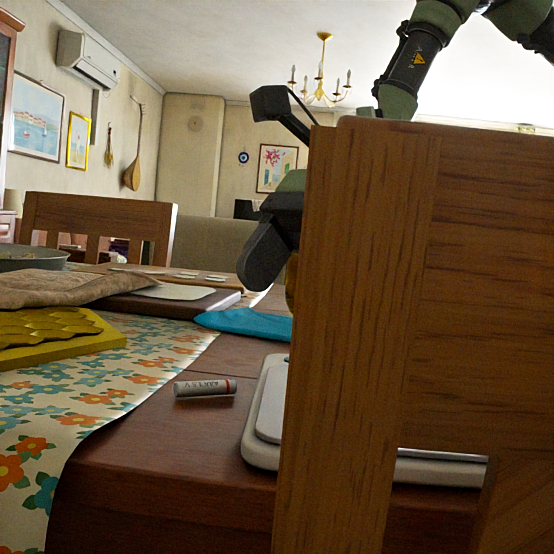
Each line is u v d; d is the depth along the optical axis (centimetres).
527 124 645.2
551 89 494.2
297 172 46.7
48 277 69.7
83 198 127.2
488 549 17.0
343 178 14.0
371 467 15.5
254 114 41.7
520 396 15.2
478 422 15.5
